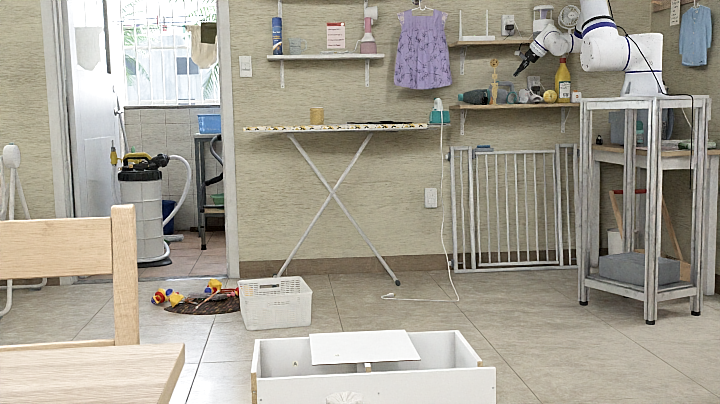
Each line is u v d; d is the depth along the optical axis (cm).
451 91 473.3
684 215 445.5
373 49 466.3
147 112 655.4
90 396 72.5
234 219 469.3
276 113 465.5
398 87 470.2
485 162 480.3
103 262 116.2
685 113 441.1
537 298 409.6
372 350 232.7
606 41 361.3
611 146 449.5
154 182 515.2
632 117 396.2
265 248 474.2
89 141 492.1
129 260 116.8
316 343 240.8
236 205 468.5
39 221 115.1
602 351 320.7
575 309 386.5
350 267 479.4
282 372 248.1
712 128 414.2
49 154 456.6
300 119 467.1
